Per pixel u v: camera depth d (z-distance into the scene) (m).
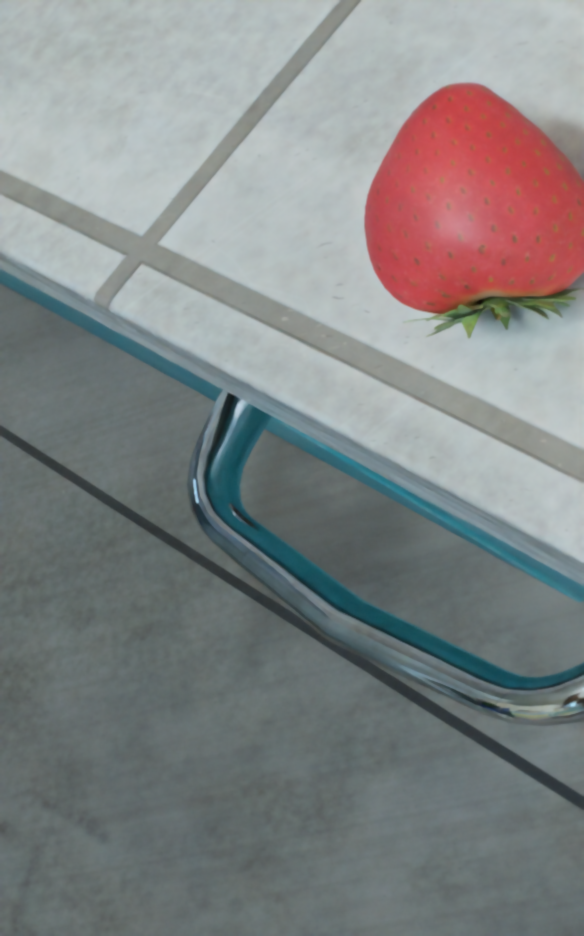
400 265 0.212
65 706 1.328
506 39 0.246
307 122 0.258
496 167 0.207
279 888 1.174
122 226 0.269
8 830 1.307
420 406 0.227
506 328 0.226
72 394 1.459
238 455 0.442
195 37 0.279
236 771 1.230
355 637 0.398
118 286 0.264
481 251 0.207
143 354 1.076
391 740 1.180
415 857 1.135
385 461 0.238
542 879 1.086
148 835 1.244
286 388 0.240
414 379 0.230
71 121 0.285
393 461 0.228
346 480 1.286
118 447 1.409
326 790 1.188
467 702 0.380
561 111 0.236
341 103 0.257
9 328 1.530
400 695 1.191
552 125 0.236
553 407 0.217
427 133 0.211
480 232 0.207
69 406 1.455
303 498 1.298
